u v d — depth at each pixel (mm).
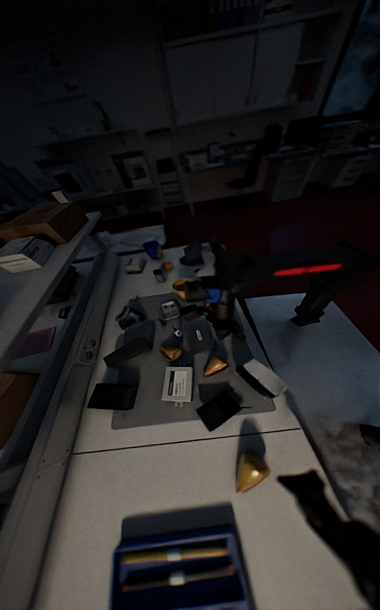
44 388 460
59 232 526
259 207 3415
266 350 594
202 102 2356
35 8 1795
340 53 2271
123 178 2895
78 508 353
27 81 2190
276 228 2721
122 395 457
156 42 2031
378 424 425
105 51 2063
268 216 3069
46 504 340
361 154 3025
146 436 422
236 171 3407
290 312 691
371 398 463
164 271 905
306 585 265
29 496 317
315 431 432
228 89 2288
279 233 2599
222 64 2103
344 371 517
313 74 2292
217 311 361
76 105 2415
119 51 2074
